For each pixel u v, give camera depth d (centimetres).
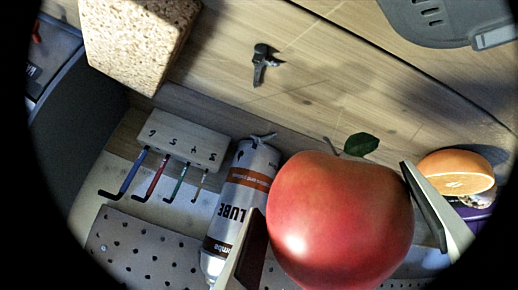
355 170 7.5
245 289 6.7
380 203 6.7
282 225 7.3
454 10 6.0
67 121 17.8
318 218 6.7
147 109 30.0
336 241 6.3
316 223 6.7
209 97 22.0
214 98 22.1
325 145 24.4
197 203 30.8
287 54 14.1
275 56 14.5
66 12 16.1
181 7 11.1
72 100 17.6
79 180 23.0
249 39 13.8
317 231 6.5
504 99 12.0
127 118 30.5
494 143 16.0
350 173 7.4
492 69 10.6
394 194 7.0
